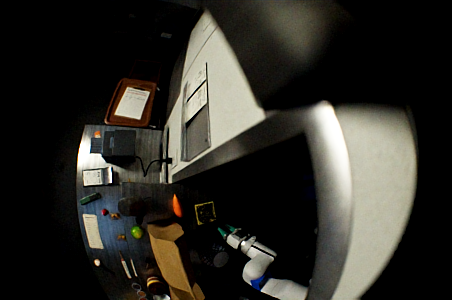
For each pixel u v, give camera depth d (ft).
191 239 1.772
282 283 0.868
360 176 0.221
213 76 1.013
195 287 1.165
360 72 0.175
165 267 0.899
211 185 2.232
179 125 1.800
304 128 0.383
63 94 2.203
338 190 0.271
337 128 0.282
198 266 1.663
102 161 1.780
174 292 0.956
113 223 1.620
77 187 1.311
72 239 1.724
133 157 1.879
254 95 0.449
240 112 0.693
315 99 0.339
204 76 1.138
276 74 0.339
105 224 1.509
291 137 0.436
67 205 2.110
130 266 1.472
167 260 0.904
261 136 0.549
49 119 1.652
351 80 0.216
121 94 2.385
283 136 0.456
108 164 1.850
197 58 1.524
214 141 0.911
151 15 3.395
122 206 1.078
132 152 1.828
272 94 0.441
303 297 0.551
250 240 1.397
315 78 0.325
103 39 3.044
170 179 2.108
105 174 1.719
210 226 2.012
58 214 1.590
